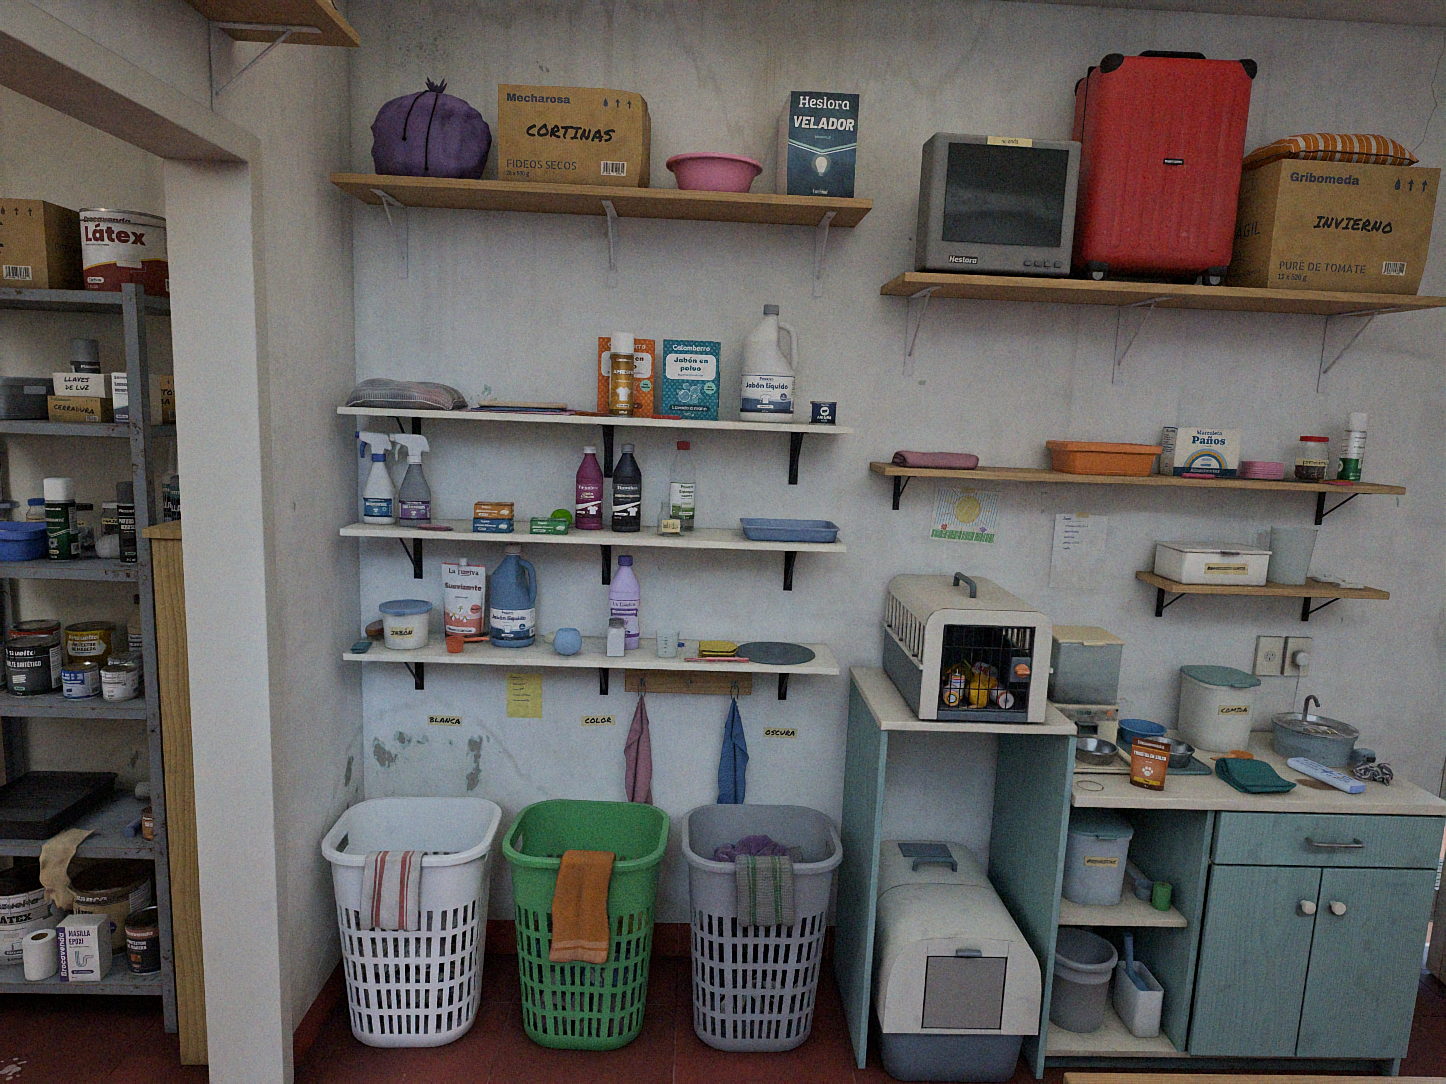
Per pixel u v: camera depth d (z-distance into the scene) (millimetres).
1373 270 2294
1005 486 2635
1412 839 2280
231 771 2070
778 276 2526
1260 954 2314
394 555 2607
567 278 2508
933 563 2663
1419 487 2676
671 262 2511
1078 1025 2423
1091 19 2451
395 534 2349
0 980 2385
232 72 1817
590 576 2635
